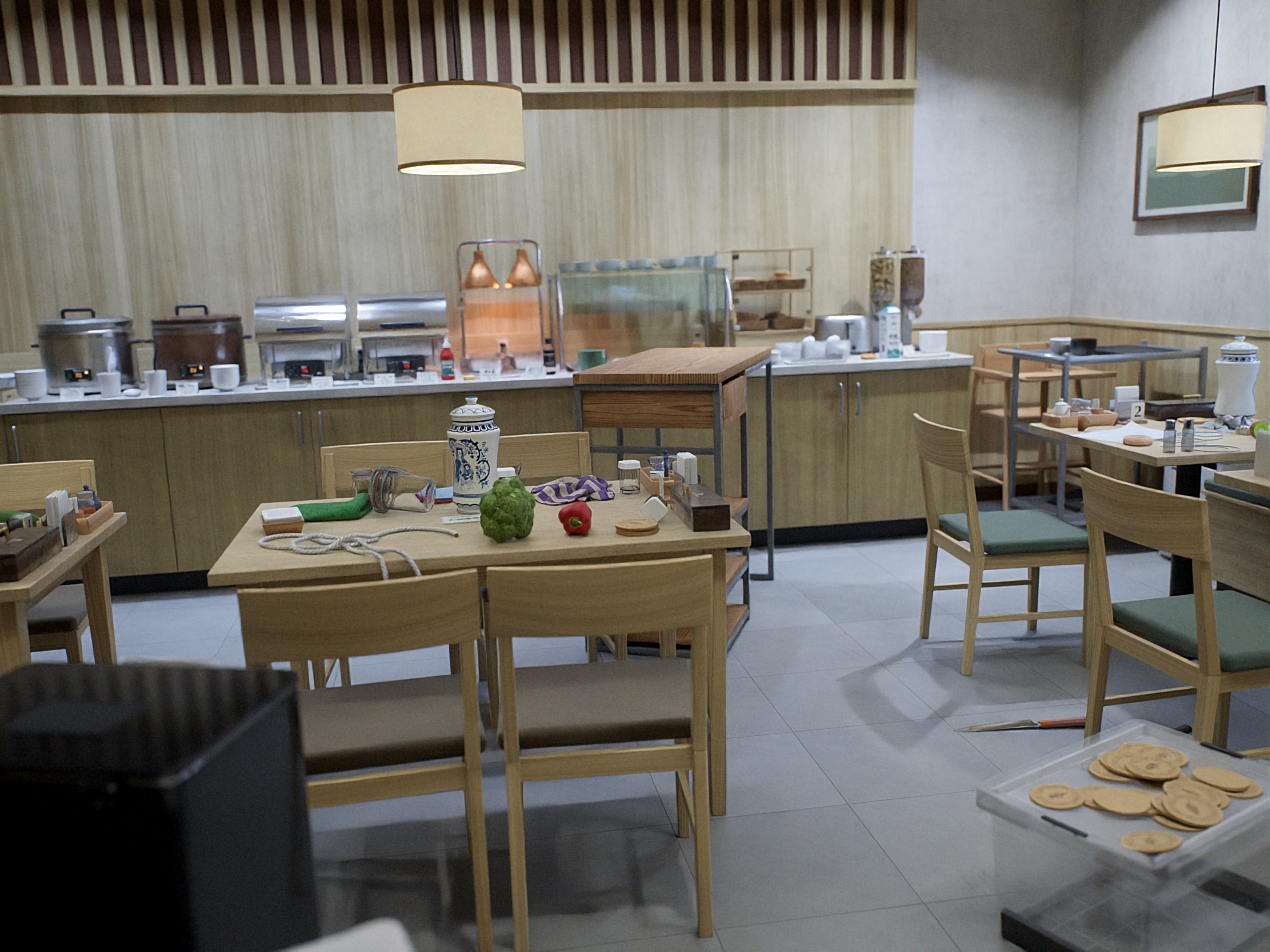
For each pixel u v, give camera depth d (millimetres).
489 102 2571
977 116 5790
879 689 3552
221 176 5251
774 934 2290
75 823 1233
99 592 3019
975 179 5847
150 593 4918
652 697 2386
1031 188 5905
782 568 4967
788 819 2752
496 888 2492
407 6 5241
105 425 4699
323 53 5218
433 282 5491
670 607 2115
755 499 5223
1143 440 3557
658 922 2344
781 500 5245
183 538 4831
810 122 5654
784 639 4044
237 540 2712
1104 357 4859
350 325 5337
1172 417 4054
